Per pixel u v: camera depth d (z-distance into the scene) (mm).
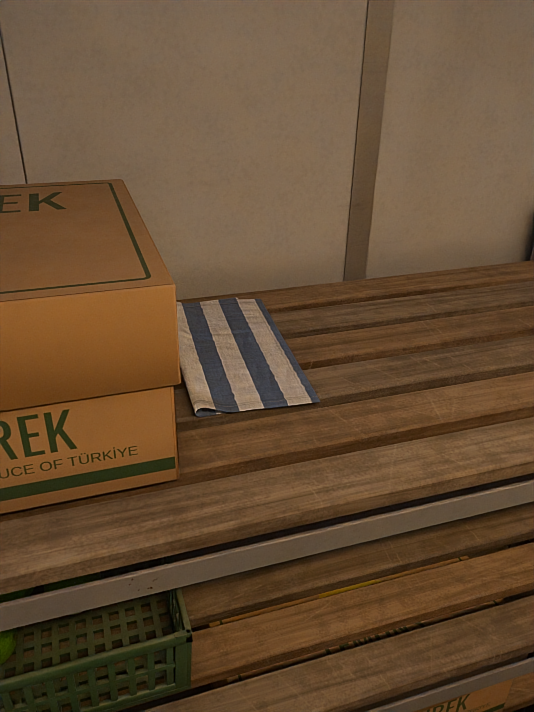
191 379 620
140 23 683
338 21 747
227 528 464
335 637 701
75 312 405
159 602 733
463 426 599
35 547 440
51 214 550
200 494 491
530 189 951
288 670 663
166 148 754
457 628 712
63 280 419
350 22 752
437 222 927
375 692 645
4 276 423
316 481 508
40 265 443
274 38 733
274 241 858
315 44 751
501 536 839
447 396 624
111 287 411
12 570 422
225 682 777
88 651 672
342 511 495
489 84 847
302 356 690
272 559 485
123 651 580
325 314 787
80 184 643
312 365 689
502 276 912
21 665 657
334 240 886
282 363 671
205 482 504
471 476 525
